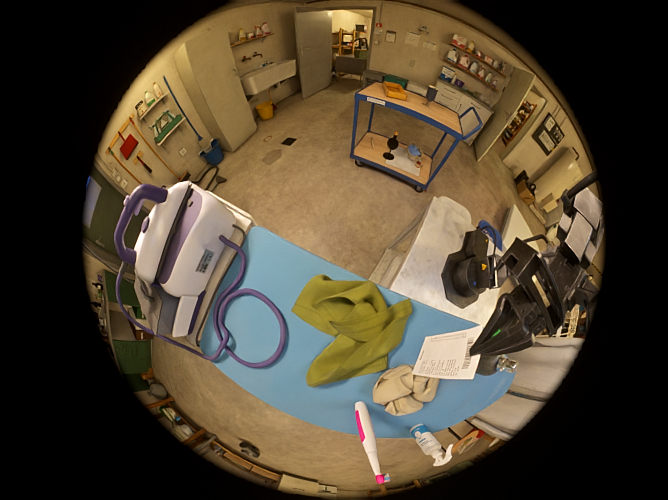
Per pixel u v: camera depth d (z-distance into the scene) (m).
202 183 1.511
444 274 0.457
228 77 0.827
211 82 0.697
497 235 1.131
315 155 1.630
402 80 1.629
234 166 1.588
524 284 0.060
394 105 0.800
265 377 0.246
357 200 1.443
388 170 1.389
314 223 1.354
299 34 0.923
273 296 0.316
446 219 0.536
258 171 1.549
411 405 0.181
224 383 0.788
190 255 0.230
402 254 1.132
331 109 2.031
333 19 1.133
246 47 0.779
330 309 0.296
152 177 0.840
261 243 0.355
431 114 0.797
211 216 0.261
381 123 1.922
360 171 1.564
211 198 0.266
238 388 0.797
